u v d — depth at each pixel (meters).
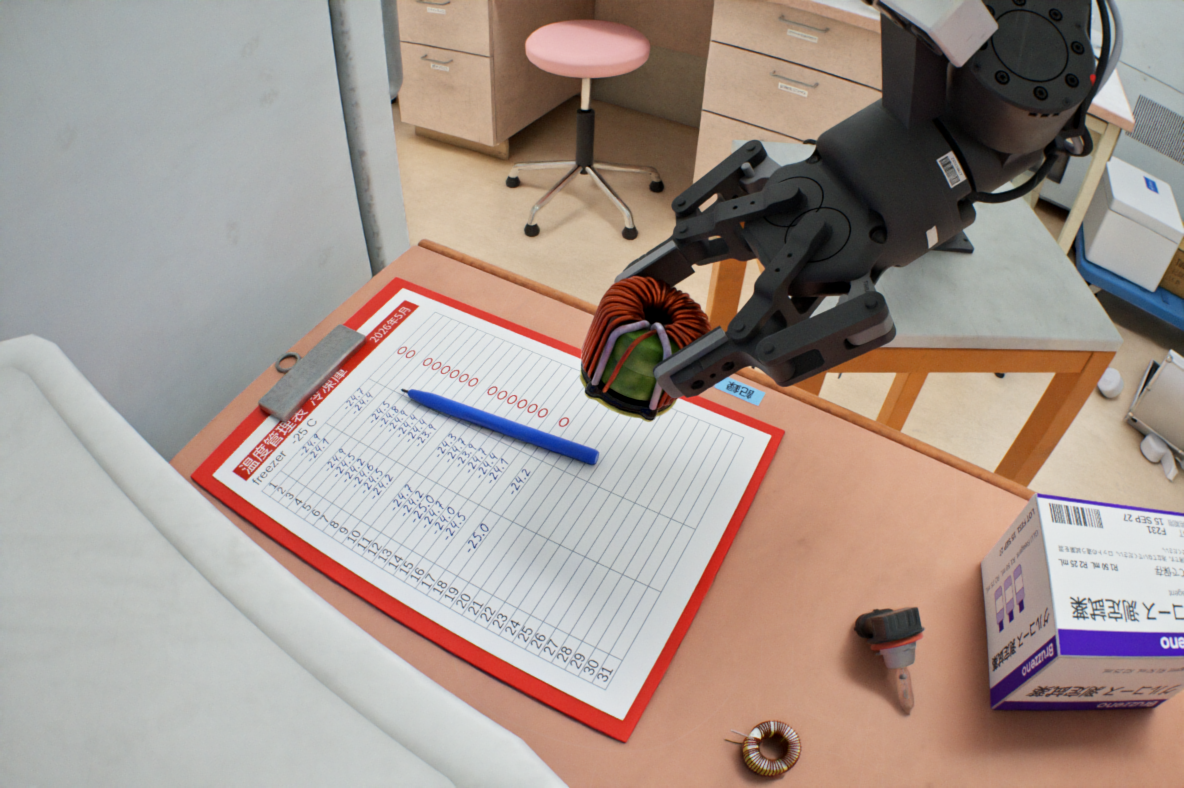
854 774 0.322
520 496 0.429
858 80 1.546
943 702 0.349
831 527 0.428
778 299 0.317
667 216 2.155
